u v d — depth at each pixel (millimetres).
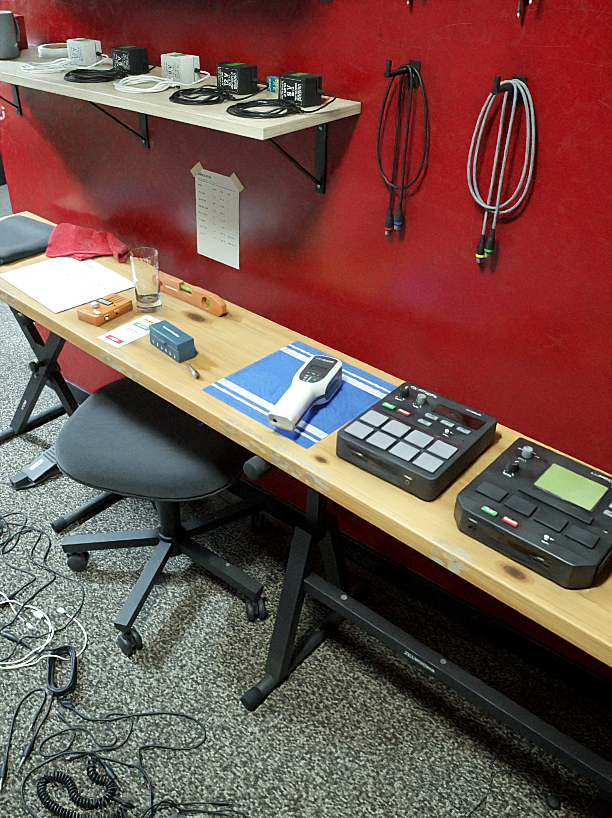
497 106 1196
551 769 1478
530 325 1330
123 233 1979
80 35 1751
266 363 1437
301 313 1684
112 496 2125
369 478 1150
